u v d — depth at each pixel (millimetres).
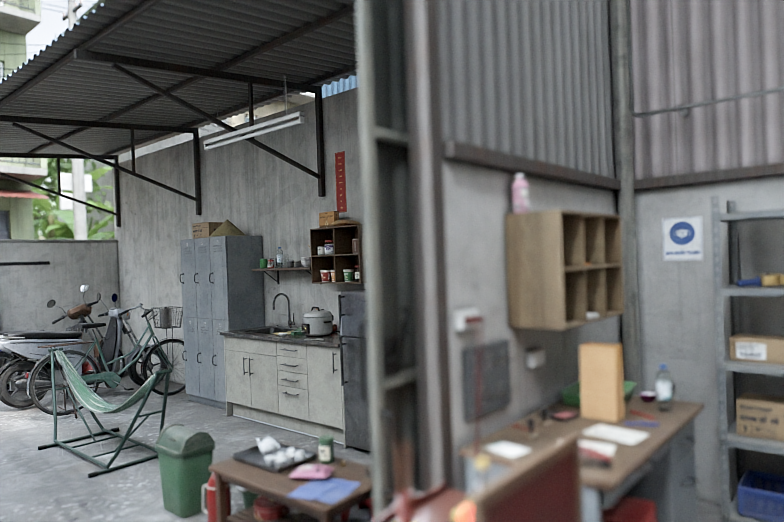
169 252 7424
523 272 2471
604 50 3566
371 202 2112
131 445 4642
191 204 7037
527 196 2508
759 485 3170
